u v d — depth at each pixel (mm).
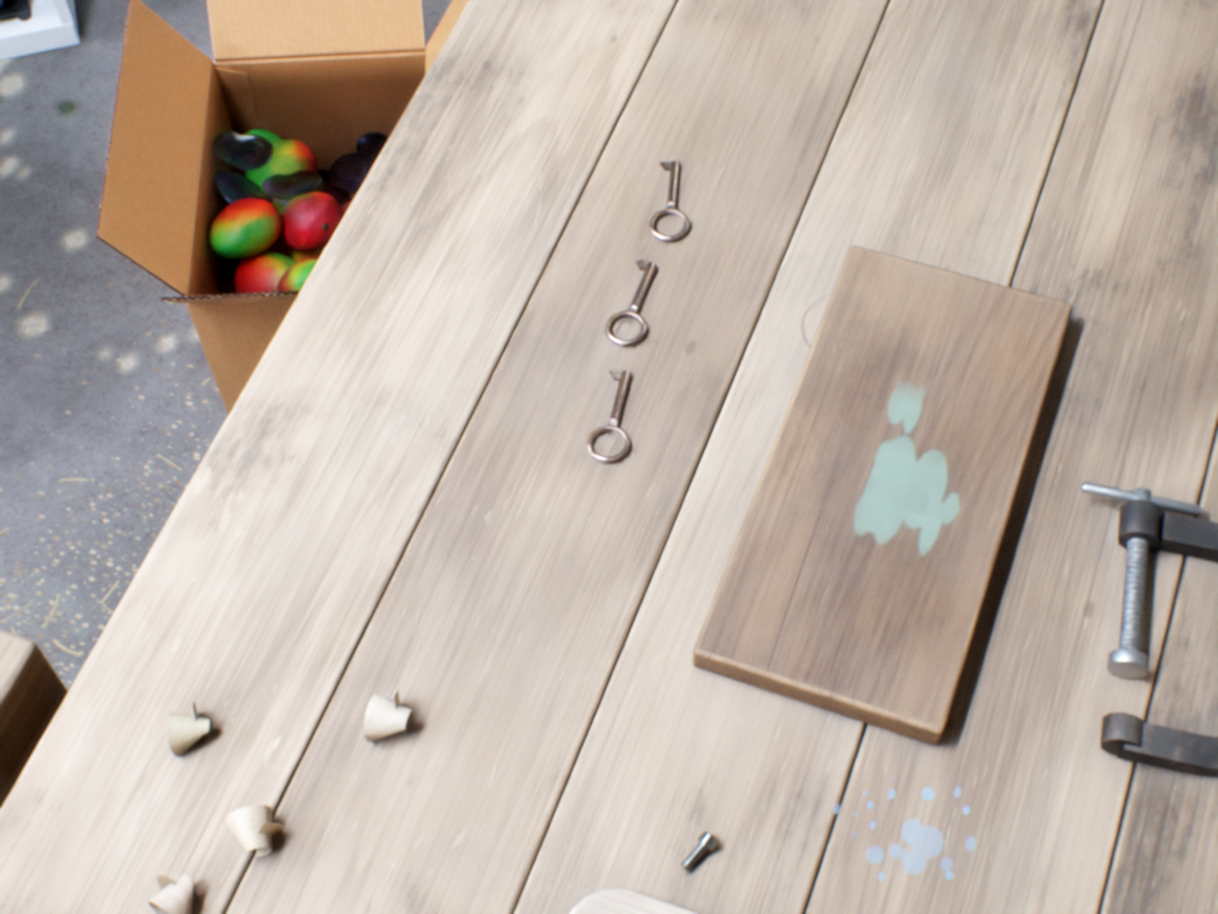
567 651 1001
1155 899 916
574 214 1165
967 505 1018
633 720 977
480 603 1018
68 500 2098
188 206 2016
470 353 1109
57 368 2198
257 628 1014
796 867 931
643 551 1032
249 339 2025
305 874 938
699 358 1102
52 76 2456
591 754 968
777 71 1225
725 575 1000
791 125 1199
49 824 957
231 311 1980
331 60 2158
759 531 1013
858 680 963
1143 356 1091
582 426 1079
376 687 993
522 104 1216
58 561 2055
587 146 1195
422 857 941
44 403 2171
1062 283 1122
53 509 2092
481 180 1182
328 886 934
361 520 1049
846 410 1054
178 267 1966
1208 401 1073
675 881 929
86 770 973
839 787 953
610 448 1070
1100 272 1126
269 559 1037
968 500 1019
